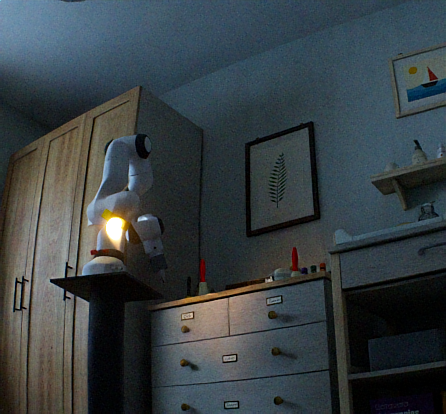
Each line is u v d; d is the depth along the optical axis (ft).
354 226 9.192
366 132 9.610
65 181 9.963
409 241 6.548
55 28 9.761
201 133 11.253
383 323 8.494
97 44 10.450
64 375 8.500
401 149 9.214
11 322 9.640
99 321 6.608
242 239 10.113
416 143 8.781
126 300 7.423
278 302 7.515
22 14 9.170
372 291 6.771
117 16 9.779
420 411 6.303
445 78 9.182
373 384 7.009
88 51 10.606
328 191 9.603
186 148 10.686
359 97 9.889
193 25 10.329
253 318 7.624
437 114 9.100
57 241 9.557
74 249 9.210
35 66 10.736
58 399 8.427
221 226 10.416
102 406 6.245
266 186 10.169
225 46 11.031
